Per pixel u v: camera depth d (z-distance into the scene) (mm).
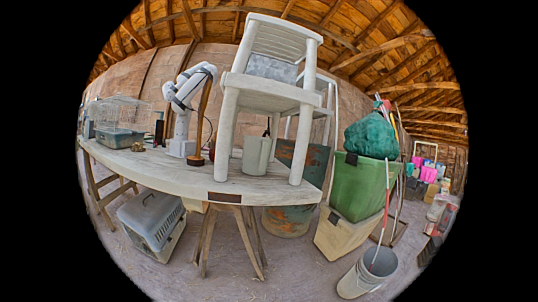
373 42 1038
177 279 231
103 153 137
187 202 1010
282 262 655
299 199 343
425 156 2835
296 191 355
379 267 274
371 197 551
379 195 589
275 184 392
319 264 612
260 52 539
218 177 328
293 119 1739
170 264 321
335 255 605
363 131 654
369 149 603
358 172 637
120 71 625
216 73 453
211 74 424
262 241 885
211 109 1439
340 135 2006
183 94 385
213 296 228
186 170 350
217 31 1246
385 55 1155
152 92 1121
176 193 249
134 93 944
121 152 252
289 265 623
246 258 655
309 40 355
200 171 376
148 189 611
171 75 1183
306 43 375
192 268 394
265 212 1114
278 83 326
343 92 1936
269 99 478
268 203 319
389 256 269
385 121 555
